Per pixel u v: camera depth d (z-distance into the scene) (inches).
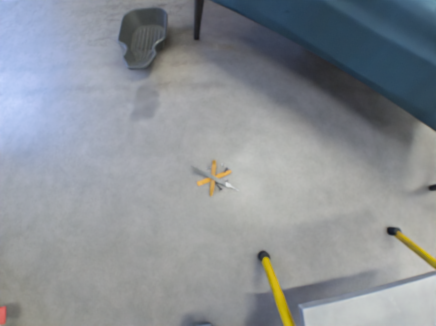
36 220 22.29
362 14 13.96
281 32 20.10
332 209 23.46
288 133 26.48
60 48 30.97
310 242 22.26
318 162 25.31
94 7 34.36
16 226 21.96
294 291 20.59
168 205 23.35
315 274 21.15
